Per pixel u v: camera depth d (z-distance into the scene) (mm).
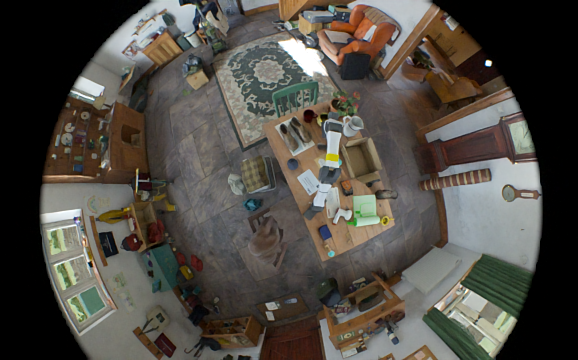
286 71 1586
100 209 933
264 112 1674
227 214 1838
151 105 1658
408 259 1844
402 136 1653
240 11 1215
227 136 1731
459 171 1091
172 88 1624
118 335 492
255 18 1374
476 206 924
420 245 1816
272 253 871
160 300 1486
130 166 1373
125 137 1415
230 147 1747
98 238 808
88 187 724
